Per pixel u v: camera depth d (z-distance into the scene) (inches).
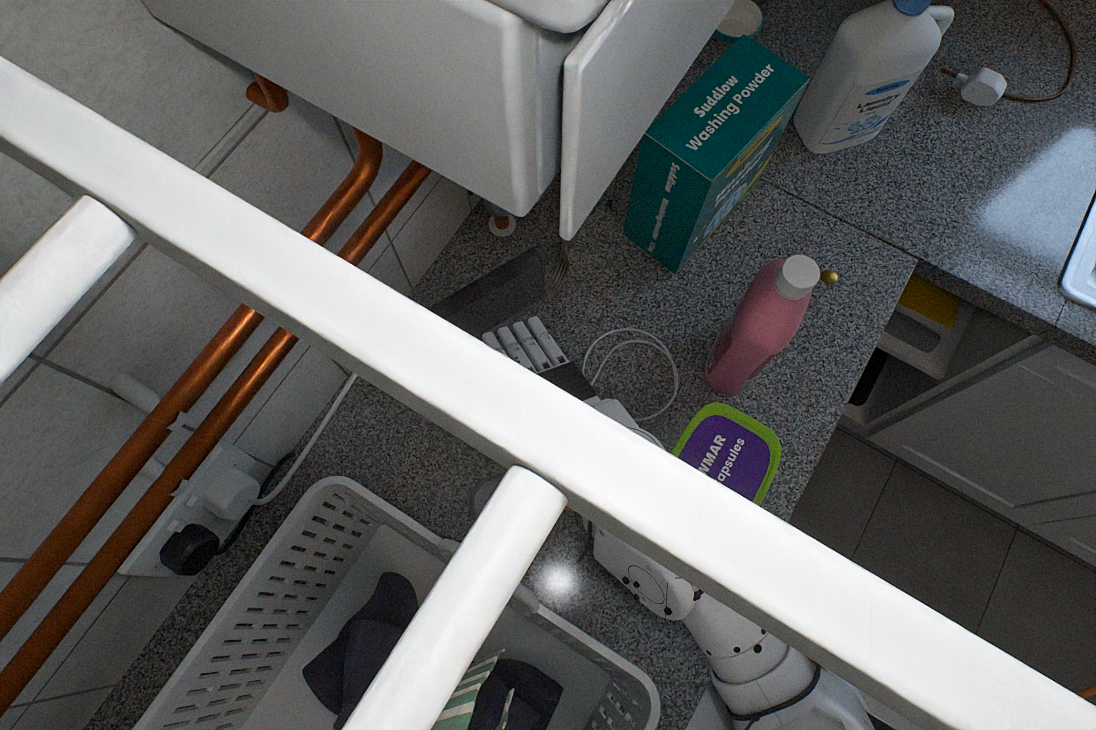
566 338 37.48
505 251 39.19
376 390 36.51
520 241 39.40
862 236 39.53
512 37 9.94
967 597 67.05
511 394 3.82
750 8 43.72
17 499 20.61
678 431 35.81
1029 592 67.21
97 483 20.40
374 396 36.40
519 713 27.28
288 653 31.67
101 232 4.36
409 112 13.36
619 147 13.99
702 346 37.34
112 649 29.93
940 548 68.54
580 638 24.53
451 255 39.10
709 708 50.39
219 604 33.03
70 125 4.40
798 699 23.49
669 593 22.67
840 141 40.19
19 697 25.80
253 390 24.46
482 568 3.64
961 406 52.39
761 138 32.20
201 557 27.74
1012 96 42.40
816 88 38.38
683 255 36.64
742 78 31.77
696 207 32.30
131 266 19.84
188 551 26.76
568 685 31.73
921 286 54.82
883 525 69.26
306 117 23.16
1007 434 52.73
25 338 4.23
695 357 37.13
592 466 3.69
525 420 3.77
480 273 38.74
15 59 14.50
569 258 39.05
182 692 24.68
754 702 23.83
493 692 27.57
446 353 3.90
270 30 13.68
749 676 23.82
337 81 13.94
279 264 4.08
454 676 3.56
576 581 33.40
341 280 4.05
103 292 19.43
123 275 19.75
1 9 13.80
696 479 3.67
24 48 14.55
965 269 38.86
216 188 4.27
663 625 32.75
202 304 23.42
